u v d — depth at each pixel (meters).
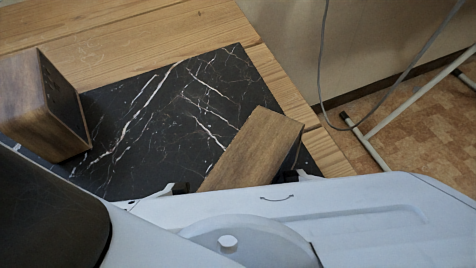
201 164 0.254
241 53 0.334
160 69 0.331
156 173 0.252
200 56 0.338
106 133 0.283
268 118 0.189
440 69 1.285
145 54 0.352
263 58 0.329
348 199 0.111
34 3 0.449
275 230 0.076
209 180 0.167
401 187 0.117
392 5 0.839
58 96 0.255
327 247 0.080
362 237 0.084
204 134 0.272
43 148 0.239
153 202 0.131
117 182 0.251
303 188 0.127
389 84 1.232
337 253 0.077
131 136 0.278
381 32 0.926
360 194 0.115
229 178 0.166
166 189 0.174
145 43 0.364
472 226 0.083
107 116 0.296
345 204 0.107
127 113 0.296
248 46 0.345
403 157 1.053
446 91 1.211
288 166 0.215
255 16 0.681
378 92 1.240
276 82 0.305
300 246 0.076
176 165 0.255
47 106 0.218
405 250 0.076
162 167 0.255
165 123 0.284
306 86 1.016
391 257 0.074
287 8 0.699
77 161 0.267
